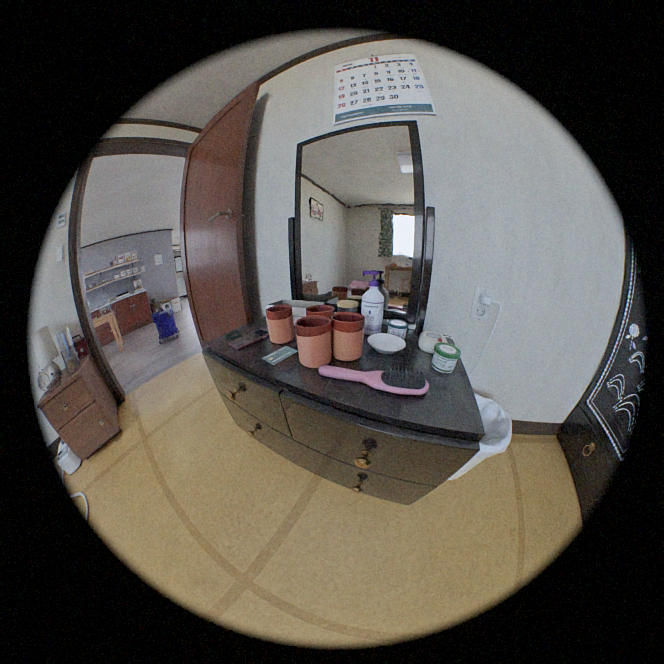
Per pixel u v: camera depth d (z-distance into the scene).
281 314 0.446
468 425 0.208
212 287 0.852
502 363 0.475
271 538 0.269
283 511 0.369
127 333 1.844
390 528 0.312
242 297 0.735
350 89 0.201
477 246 0.386
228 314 0.865
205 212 0.648
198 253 0.809
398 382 0.296
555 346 0.321
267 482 0.465
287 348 0.460
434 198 0.381
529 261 0.301
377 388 0.302
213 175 0.519
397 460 0.261
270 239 0.701
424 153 0.308
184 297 5.779
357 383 0.330
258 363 0.389
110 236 0.965
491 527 0.185
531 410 0.441
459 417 0.227
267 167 0.532
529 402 0.441
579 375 0.247
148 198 0.921
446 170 0.311
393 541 0.266
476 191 0.301
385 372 0.328
